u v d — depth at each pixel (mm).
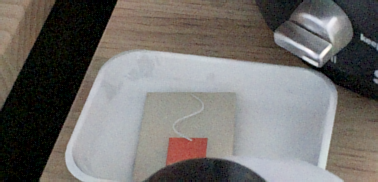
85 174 396
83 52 652
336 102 408
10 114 541
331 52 379
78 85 650
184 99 436
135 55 446
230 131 419
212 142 415
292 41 381
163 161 411
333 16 377
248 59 465
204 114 428
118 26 495
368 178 405
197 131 421
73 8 622
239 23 485
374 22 369
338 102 438
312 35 381
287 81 429
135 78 452
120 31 492
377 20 367
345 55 401
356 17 376
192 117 427
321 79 417
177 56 440
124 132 435
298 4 402
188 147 412
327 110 405
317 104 425
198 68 440
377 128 424
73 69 636
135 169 410
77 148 411
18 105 551
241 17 488
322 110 420
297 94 431
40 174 599
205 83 444
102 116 434
